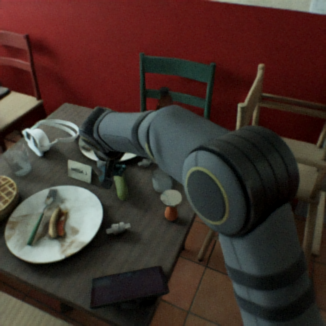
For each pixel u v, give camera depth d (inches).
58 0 65.22
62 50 73.10
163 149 13.70
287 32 50.83
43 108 81.37
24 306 40.79
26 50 77.94
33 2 68.14
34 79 76.42
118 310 28.87
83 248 33.84
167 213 35.28
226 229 11.24
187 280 62.24
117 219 36.57
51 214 37.02
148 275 30.24
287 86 56.25
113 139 17.95
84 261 32.69
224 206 10.62
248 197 10.18
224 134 12.17
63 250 33.02
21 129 100.08
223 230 11.42
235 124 65.58
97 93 76.73
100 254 33.24
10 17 73.51
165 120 13.66
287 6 48.49
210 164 10.72
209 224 11.96
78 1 63.43
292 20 49.42
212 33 56.11
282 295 11.22
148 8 58.24
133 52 65.37
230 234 11.63
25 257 32.24
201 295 59.94
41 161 44.64
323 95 54.51
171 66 60.30
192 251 66.99
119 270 31.81
